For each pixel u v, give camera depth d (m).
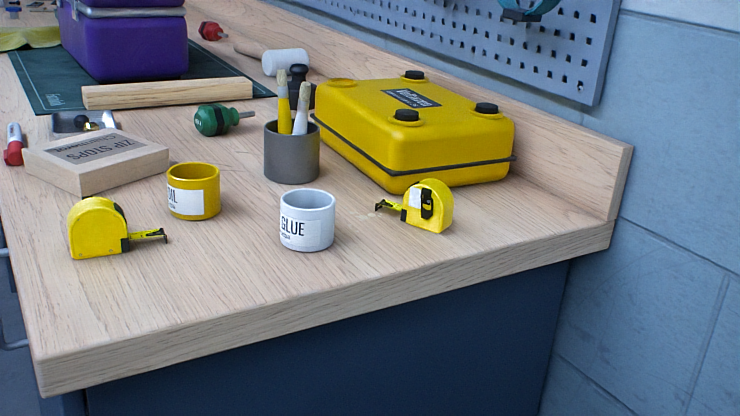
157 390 0.603
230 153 0.901
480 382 0.846
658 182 0.740
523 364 0.879
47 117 0.983
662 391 0.778
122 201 0.741
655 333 0.774
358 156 0.852
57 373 0.503
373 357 0.729
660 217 0.745
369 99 0.875
